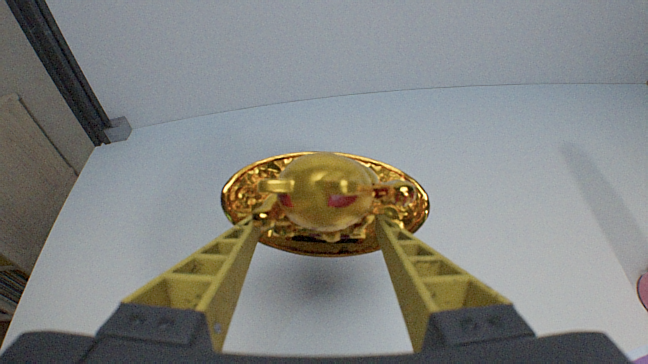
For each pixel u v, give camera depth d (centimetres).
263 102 58.1
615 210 37.7
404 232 13.1
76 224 40.2
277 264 35.4
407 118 53.8
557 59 58.3
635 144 47.9
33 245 63.3
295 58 52.4
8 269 58.1
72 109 46.4
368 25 49.6
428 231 37.6
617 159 45.1
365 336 29.3
